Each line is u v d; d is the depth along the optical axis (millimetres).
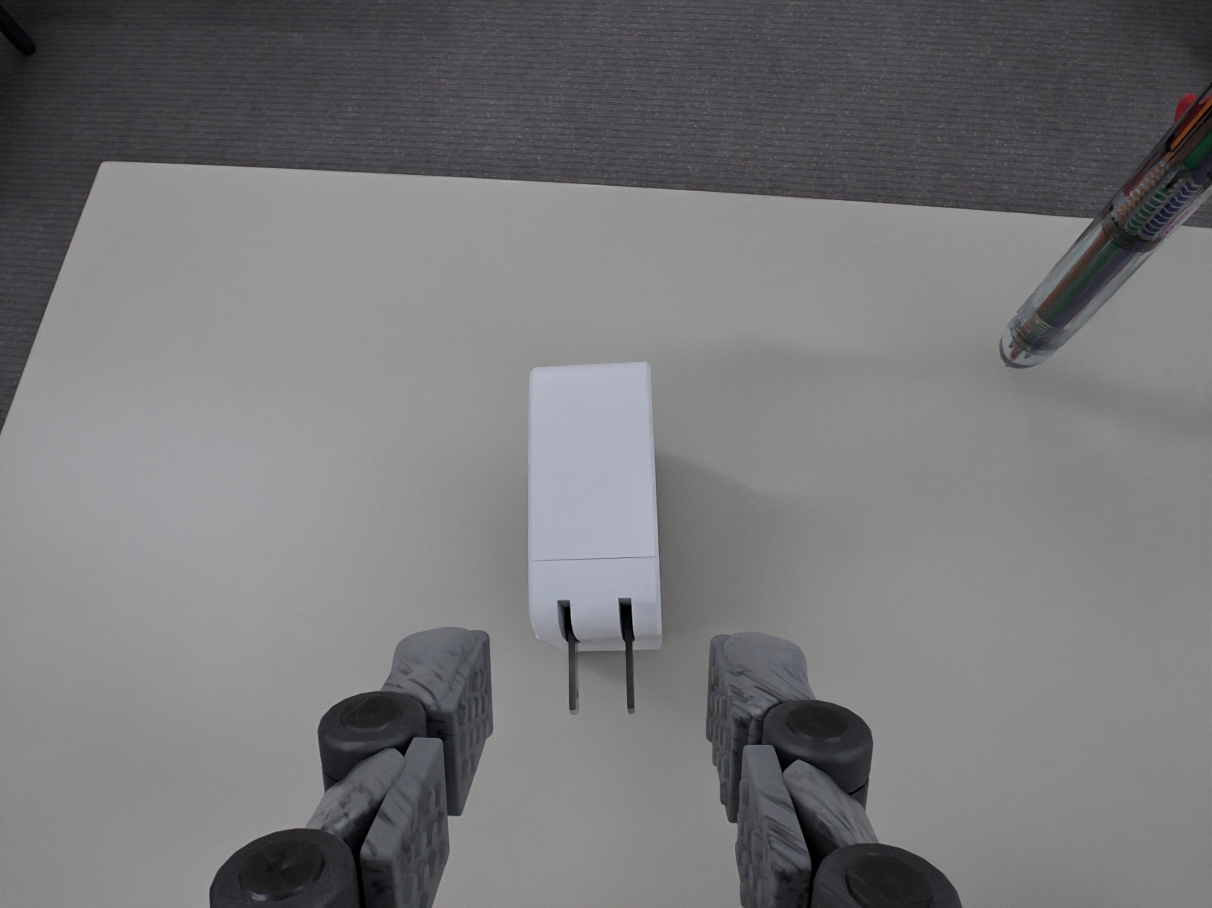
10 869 236
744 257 279
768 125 1182
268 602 255
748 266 278
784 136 1174
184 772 241
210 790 239
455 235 291
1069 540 241
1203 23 1181
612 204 290
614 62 1240
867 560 244
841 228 280
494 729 238
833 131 1171
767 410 261
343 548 259
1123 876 213
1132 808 218
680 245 282
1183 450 247
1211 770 219
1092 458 248
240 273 294
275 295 290
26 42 1333
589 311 277
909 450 254
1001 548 242
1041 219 275
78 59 1337
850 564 244
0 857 237
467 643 118
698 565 248
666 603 245
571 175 1182
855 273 274
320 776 238
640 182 1169
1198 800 217
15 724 249
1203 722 223
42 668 254
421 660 113
